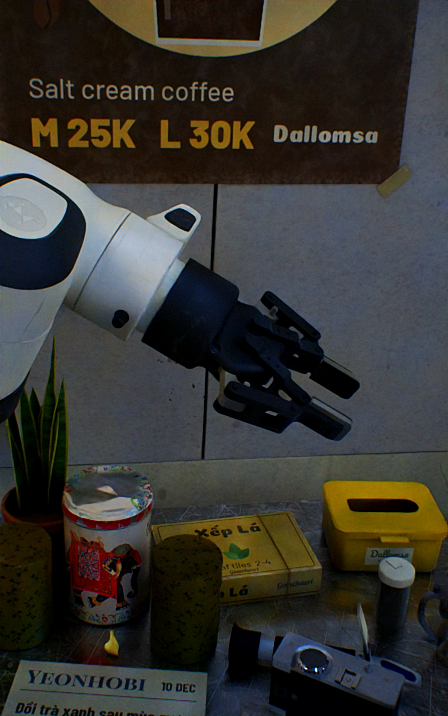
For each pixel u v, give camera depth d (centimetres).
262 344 61.2
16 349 53.3
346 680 76.8
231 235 112.2
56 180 58.5
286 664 78.4
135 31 99.9
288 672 78.6
